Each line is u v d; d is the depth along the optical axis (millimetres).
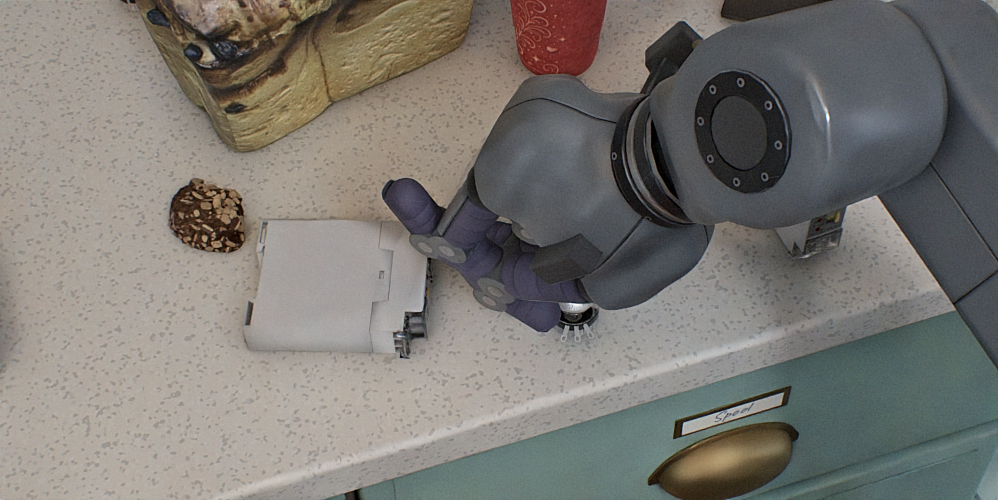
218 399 834
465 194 700
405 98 961
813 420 984
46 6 1018
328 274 854
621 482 966
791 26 557
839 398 971
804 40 551
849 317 861
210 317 866
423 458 831
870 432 1027
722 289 869
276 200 915
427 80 970
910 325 924
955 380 1006
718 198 591
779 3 983
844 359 931
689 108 590
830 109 543
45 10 1015
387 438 817
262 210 911
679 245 681
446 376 839
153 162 935
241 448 815
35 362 851
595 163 652
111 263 890
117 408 832
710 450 956
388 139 942
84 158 938
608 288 694
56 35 1001
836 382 952
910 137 570
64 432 824
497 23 998
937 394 1014
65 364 849
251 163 933
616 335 852
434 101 959
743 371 870
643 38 987
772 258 881
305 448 814
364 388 836
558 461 916
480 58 980
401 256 860
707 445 957
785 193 563
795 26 557
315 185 921
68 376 845
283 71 900
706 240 694
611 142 651
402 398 831
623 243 661
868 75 556
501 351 848
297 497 820
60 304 874
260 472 806
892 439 1048
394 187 739
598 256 664
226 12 836
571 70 959
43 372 847
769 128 558
